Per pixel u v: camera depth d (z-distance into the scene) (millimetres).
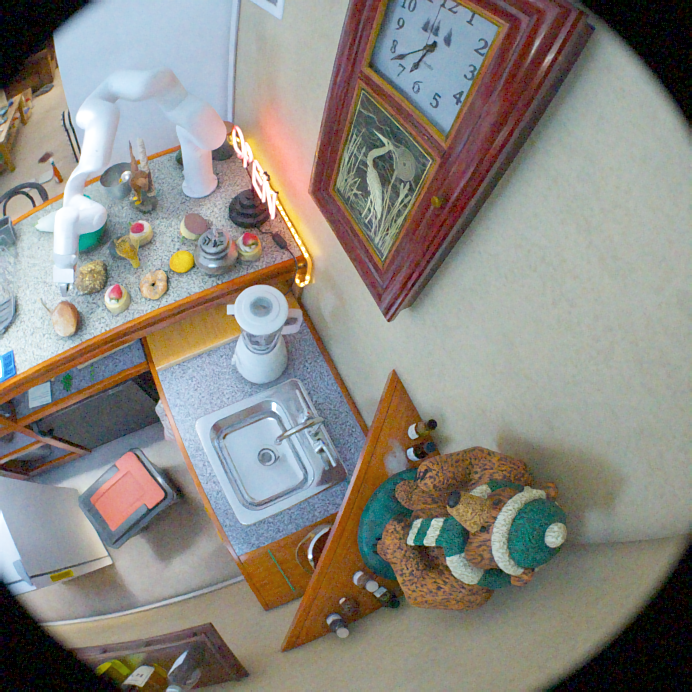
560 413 467
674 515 275
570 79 258
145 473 1288
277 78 853
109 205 1097
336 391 1278
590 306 370
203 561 1591
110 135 656
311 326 1353
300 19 624
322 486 1142
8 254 948
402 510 748
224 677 488
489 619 422
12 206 2163
